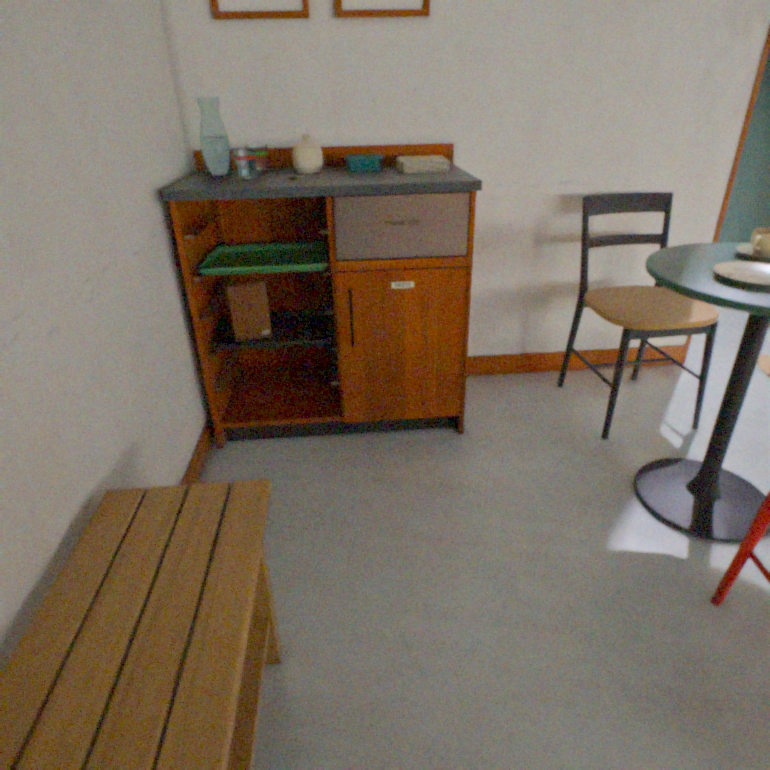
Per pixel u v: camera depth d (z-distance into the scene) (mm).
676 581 1430
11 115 911
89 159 1186
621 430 2066
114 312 1269
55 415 994
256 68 1853
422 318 1828
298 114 1930
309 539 1590
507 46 1886
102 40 1288
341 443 2024
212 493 1089
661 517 1623
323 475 1856
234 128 1933
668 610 1351
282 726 1120
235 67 1847
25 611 873
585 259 2080
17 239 908
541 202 2148
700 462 1849
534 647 1268
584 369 2519
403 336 1854
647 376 2448
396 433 2077
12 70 921
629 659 1237
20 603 862
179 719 694
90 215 1176
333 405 2080
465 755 1065
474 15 1835
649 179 2142
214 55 1825
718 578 1436
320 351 2338
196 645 787
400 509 1697
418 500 1733
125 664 764
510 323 2383
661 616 1336
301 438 2059
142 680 742
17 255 906
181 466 1691
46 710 708
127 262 1362
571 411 2195
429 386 1955
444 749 1075
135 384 1368
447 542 1569
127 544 968
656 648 1260
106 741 672
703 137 2085
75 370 1075
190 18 1772
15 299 893
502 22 1852
